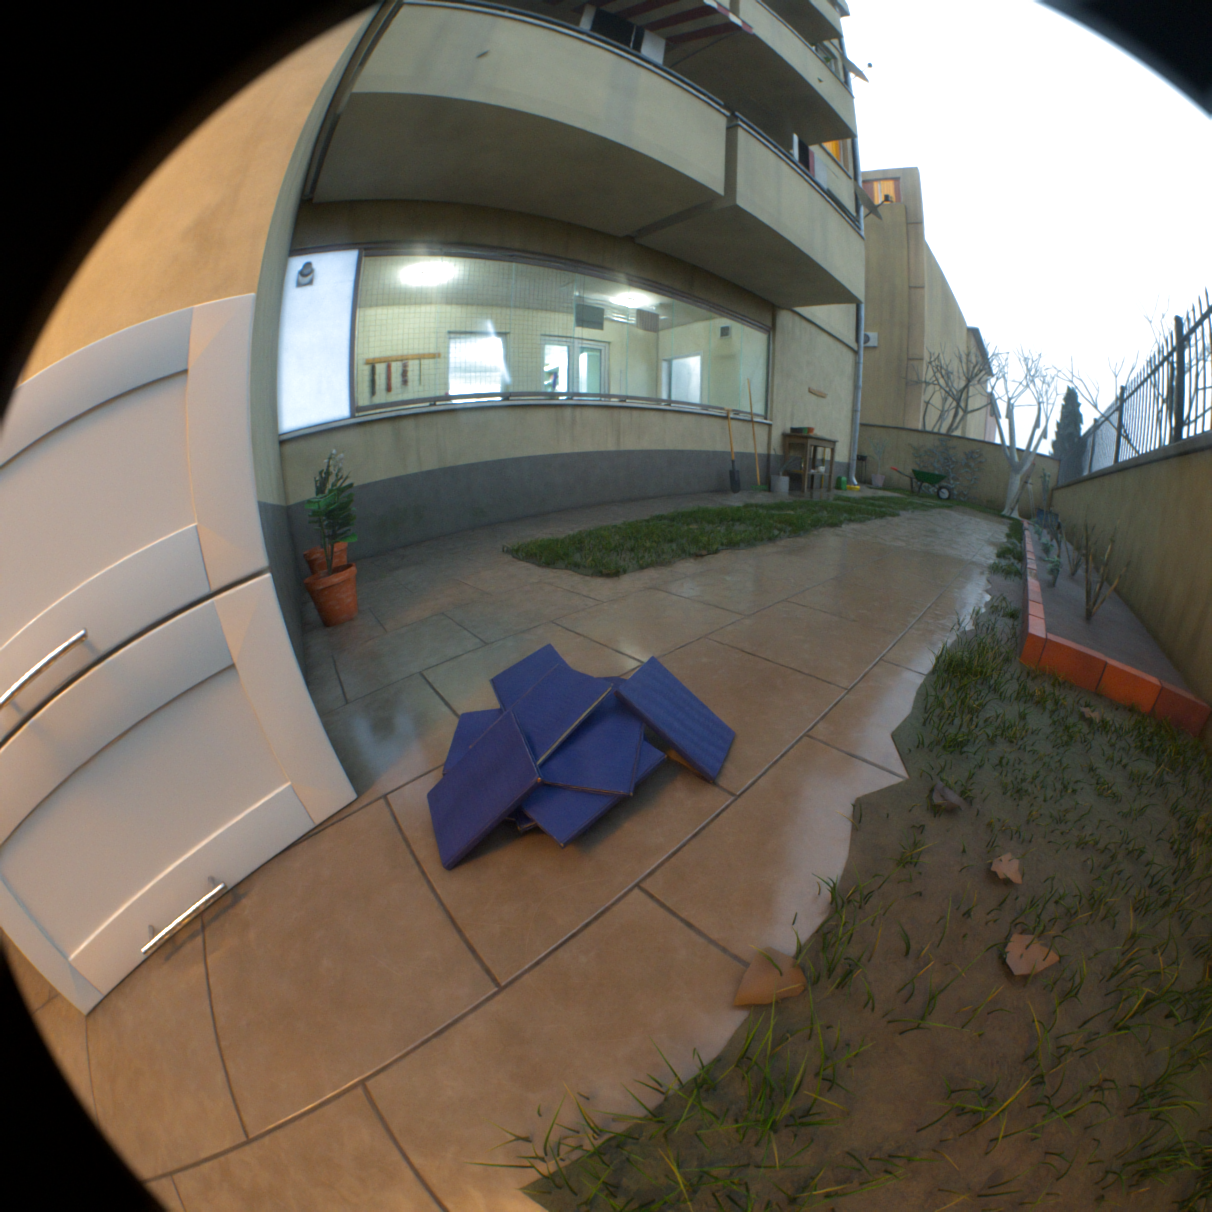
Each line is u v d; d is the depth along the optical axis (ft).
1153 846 1.452
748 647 3.443
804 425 18.678
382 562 6.742
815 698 2.795
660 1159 0.686
